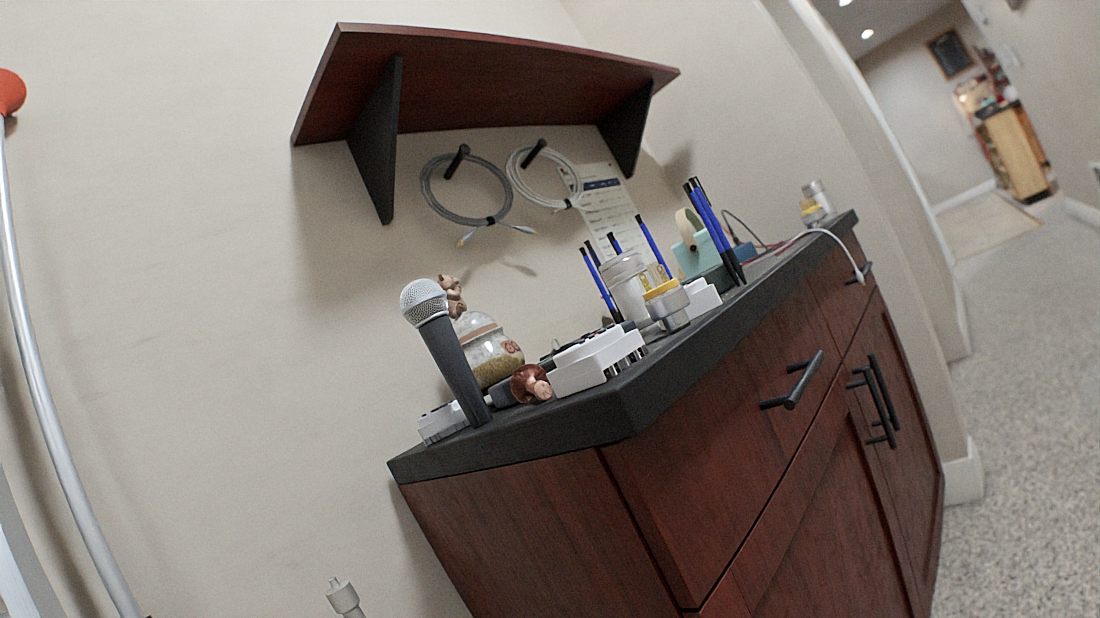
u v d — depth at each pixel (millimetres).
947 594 795
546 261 948
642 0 1216
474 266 836
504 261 882
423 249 783
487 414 492
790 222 1174
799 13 1816
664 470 351
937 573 868
